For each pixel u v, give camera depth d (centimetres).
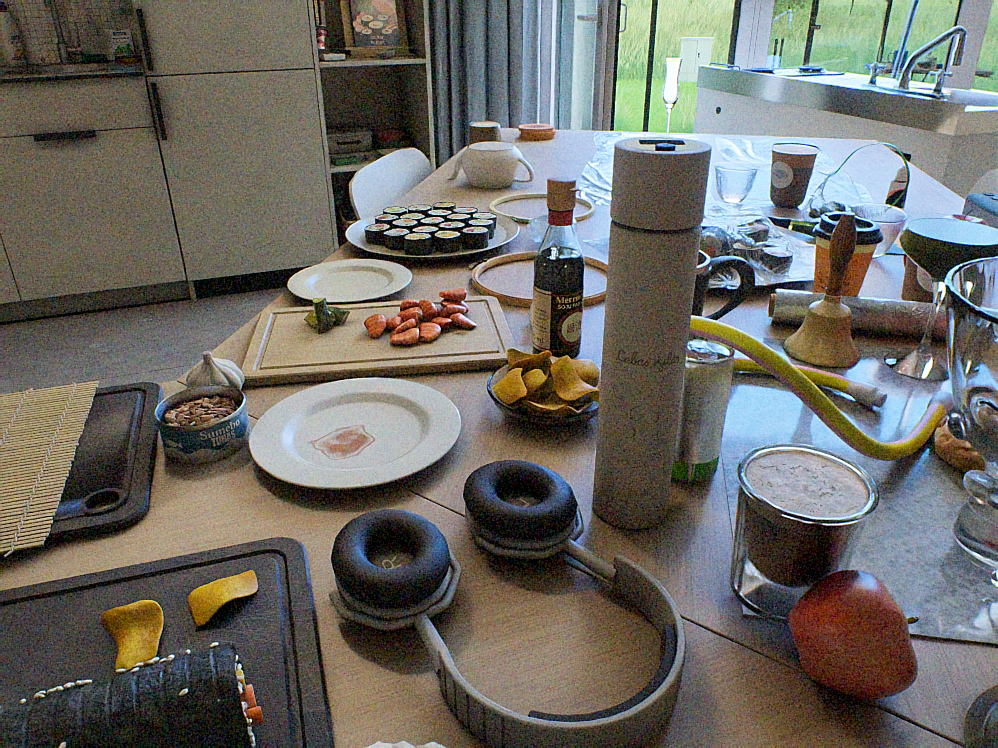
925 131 202.2
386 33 300.5
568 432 68.6
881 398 70.6
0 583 51.0
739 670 44.3
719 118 284.2
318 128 288.3
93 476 61.0
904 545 53.9
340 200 341.8
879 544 54.1
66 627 46.2
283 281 316.2
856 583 41.0
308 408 70.2
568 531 52.8
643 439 52.1
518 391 68.1
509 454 65.4
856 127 224.1
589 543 54.7
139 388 74.8
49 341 269.2
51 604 48.0
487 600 49.6
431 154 308.7
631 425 51.8
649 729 39.4
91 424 68.4
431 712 41.8
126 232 279.6
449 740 40.2
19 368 249.6
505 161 150.5
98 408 71.1
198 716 34.7
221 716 35.0
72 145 260.7
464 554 53.7
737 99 272.6
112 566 52.6
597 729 37.4
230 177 284.5
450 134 355.9
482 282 104.1
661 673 40.6
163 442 64.7
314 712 40.8
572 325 78.4
